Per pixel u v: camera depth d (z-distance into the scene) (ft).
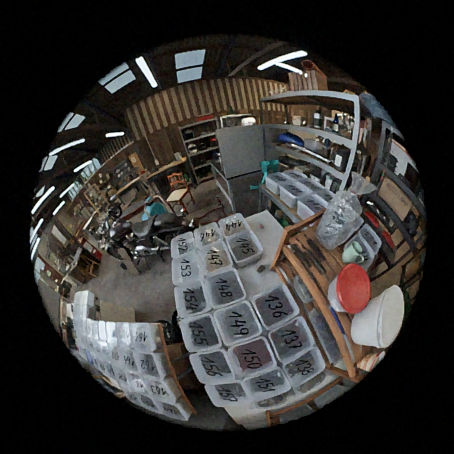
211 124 7.894
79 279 4.625
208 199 8.678
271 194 3.075
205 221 7.115
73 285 4.907
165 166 8.657
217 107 6.764
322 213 1.341
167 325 3.065
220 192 9.038
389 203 0.973
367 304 0.500
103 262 6.521
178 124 6.928
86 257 5.175
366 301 0.490
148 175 8.354
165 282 4.890
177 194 7.062
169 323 2.973
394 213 0.811
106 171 13.174
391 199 0.864
